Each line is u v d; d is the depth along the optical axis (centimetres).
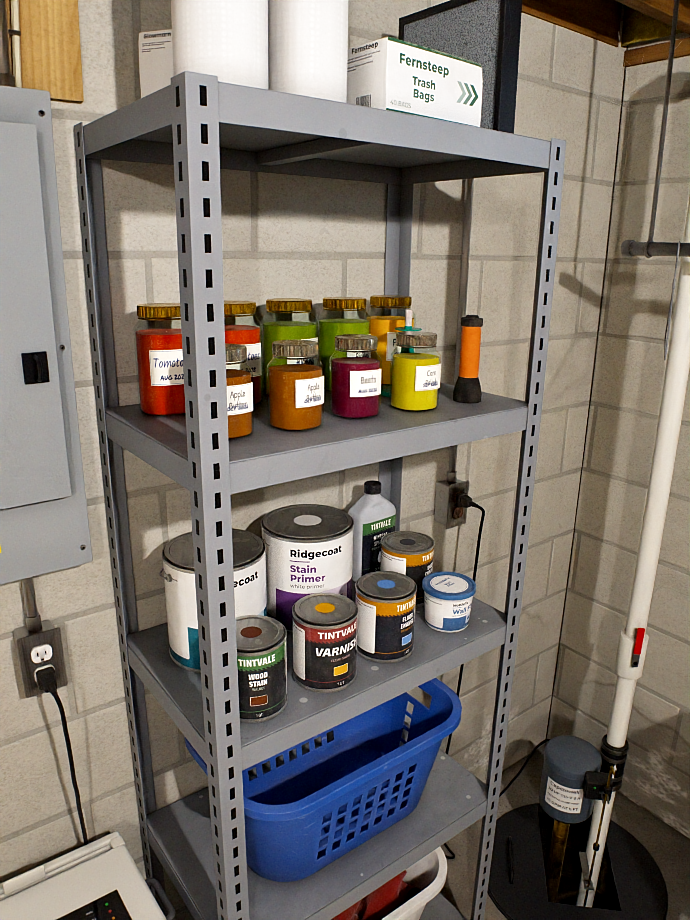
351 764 151.8
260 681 99.6
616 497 197.6
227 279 120.4
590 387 198.0
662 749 198.1
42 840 124.8
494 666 203.2
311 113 78.7
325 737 152.9
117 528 118.5
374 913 144.4
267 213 121.7
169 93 72.6
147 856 137.1
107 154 102.1
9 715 115.1
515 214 160.9
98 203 103.3
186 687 109.6
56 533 105.0
